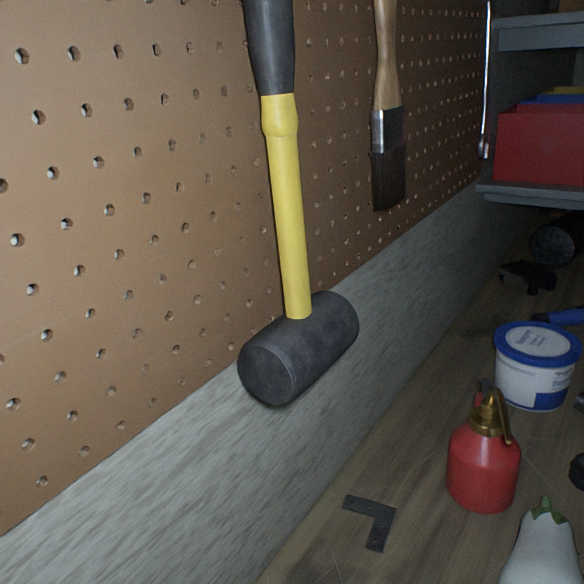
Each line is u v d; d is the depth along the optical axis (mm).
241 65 331
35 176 233
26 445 260
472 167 810
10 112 219
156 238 302
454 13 622
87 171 254
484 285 1108
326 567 527
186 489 404
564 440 670
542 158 886
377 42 449
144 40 267
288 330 372
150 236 295
